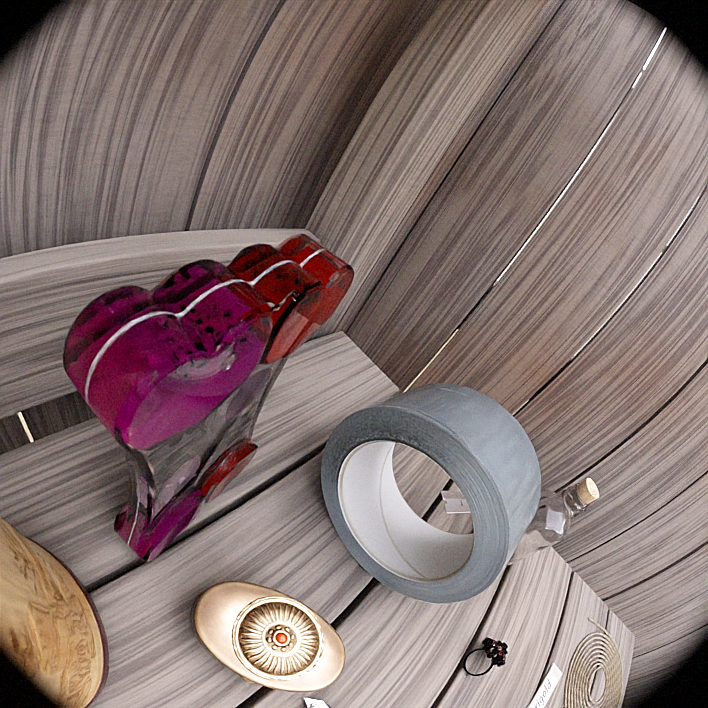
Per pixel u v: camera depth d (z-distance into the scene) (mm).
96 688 56
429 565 154
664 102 199
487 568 117
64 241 146
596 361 363
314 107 206
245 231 198
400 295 513
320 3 132
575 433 398
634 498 349
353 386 287
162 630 102
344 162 212
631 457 348
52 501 113
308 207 294
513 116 335
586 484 161
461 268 445
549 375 406
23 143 86
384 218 244
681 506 298
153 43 98
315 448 225
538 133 324
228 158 196
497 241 404
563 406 403
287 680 89
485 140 369
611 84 236
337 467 172
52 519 107
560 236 352
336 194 223
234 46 130
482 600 185
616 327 337
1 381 107
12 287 90
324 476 182
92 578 101
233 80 150
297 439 222
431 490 243
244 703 97
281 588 146
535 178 348
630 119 242
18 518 95
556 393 406
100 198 148
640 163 256
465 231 426
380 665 131
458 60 148
